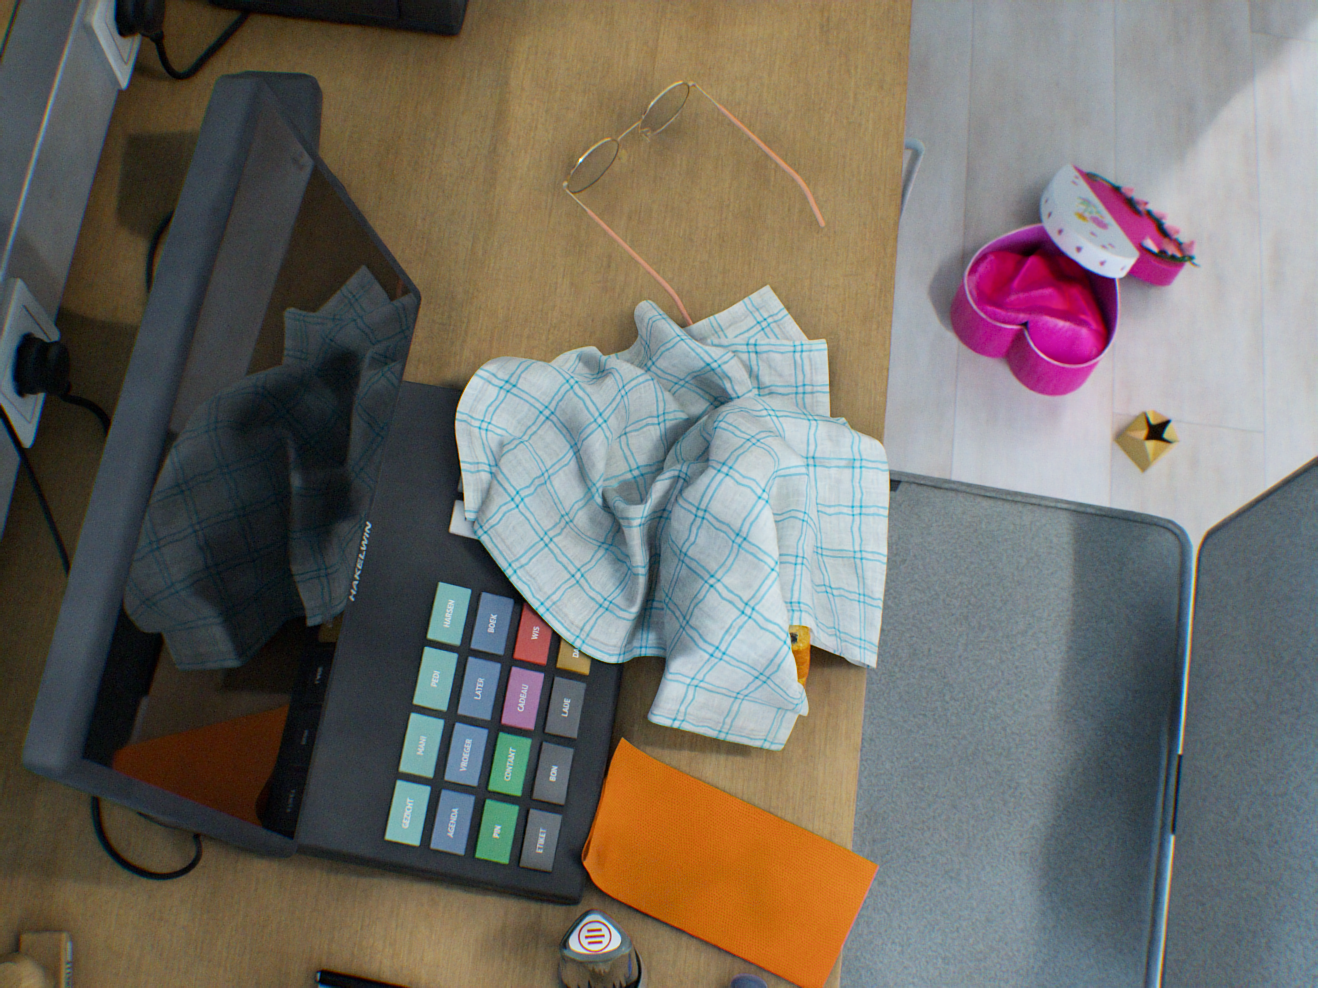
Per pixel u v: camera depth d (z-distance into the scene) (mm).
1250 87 2087
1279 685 1155
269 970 977
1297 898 1056
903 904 1284
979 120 2053
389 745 964
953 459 1907
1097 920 1294
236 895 991
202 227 710
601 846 989
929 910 1284
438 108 1168
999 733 1337
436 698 976
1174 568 1397
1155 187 2032
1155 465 1913
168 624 700
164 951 978
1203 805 1229
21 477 1071
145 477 675
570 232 1140
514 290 1124
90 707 646
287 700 816
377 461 898
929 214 2008
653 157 1161
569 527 1019
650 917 995
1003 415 1927
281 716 811
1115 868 1306
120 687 666
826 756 1030
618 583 1017
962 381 1939
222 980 974
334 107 1166
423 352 1108
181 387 694
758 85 1182
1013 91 2069
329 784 955
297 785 834
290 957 980
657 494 999
